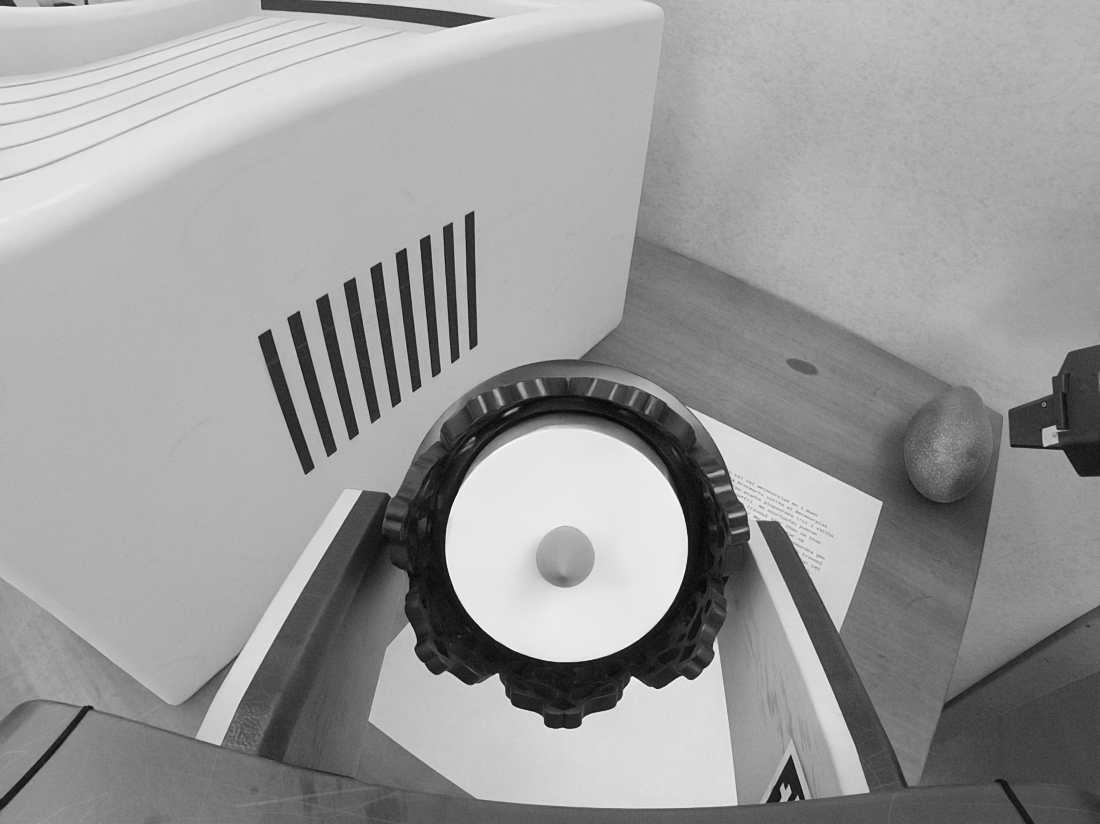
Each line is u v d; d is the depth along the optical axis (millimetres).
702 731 246
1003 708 539
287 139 159
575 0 275
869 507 336
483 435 100
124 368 148
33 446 130
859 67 337
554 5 263
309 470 237
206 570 210
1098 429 187
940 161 339
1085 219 297
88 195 119
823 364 423
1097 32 253
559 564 77
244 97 155
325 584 76
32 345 120
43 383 127
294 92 158
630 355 417
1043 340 353
